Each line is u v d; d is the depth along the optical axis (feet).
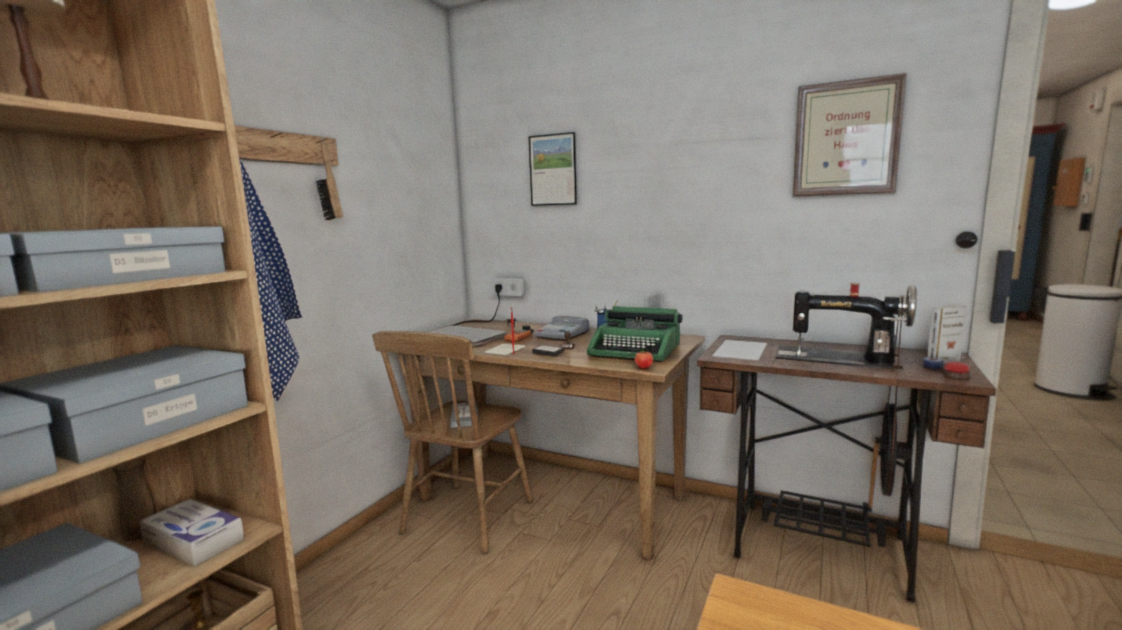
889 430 6.134
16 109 3.478
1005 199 6.136
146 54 4.704
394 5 7.789
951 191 6.362
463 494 8.534
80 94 4.657
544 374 6.926
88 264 3.818
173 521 4.858
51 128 4.198
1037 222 18.455
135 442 4.100
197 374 4.441
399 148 8.018
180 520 4.869
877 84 6.433
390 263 7.985
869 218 6.762
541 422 9.472
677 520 7.663
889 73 6.414
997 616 5.826
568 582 6.467
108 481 4.988
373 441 7.896
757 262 7.425
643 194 7.943
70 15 4.580
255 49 6.033
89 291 3.721
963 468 6.788
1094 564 6.598
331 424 7.216
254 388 4.923
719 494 8.230
